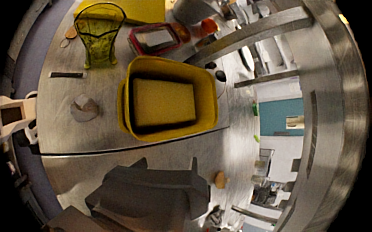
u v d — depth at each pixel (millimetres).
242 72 695
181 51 348
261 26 118
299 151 1453
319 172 74
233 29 768
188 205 66
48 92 109
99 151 183
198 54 248
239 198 612
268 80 402
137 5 222
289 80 1685
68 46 132
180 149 315
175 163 300
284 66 1416
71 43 136
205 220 367
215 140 423
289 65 1434
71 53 141
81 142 159
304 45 125
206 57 231
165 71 215
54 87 120
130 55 240
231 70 574
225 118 480
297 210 97
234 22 864
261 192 2862
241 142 589
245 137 633
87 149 165
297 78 1496
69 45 133
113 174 84
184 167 318
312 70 127
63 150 126
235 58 647
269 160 1825
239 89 617
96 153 180
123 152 216
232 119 524
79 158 149
